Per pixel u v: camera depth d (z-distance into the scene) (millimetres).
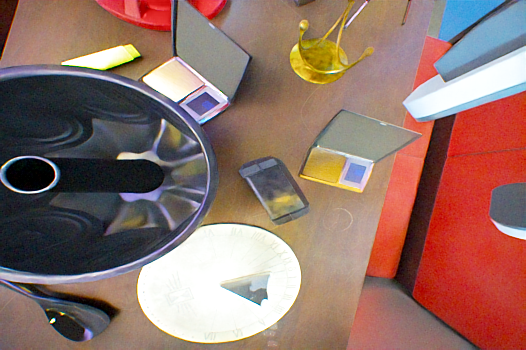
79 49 214
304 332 255
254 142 242
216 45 180
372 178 265
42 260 141
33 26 208
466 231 414
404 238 598
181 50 207
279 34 245
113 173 148
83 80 136
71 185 120
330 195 257
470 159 446
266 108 244
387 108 267
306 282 254
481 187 409
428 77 592
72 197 203
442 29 808
